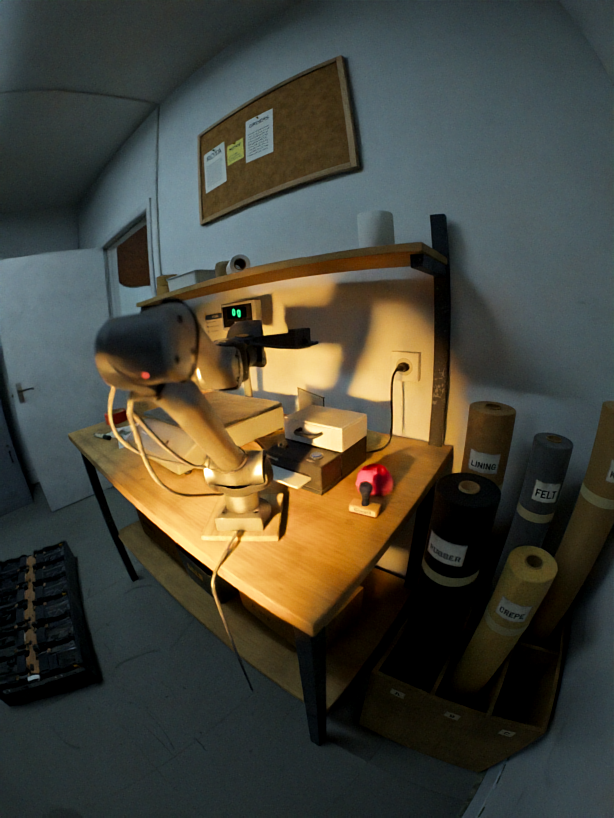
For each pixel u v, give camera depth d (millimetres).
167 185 1322
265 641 866
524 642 653
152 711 804
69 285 1899
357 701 869
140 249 2979
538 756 313
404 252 560
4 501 1971
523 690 599
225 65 834
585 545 506
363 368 990
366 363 977
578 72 221
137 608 1305
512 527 659
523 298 627
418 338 845
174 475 803
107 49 555
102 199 1875
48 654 829
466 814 337
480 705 540
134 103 1079
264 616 910
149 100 1096
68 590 1185
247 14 557
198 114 1035
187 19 521
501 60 343
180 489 733
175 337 240
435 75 483
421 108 565
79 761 508
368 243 660
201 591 1074
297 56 663
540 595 405
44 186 1643
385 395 970
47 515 2034
